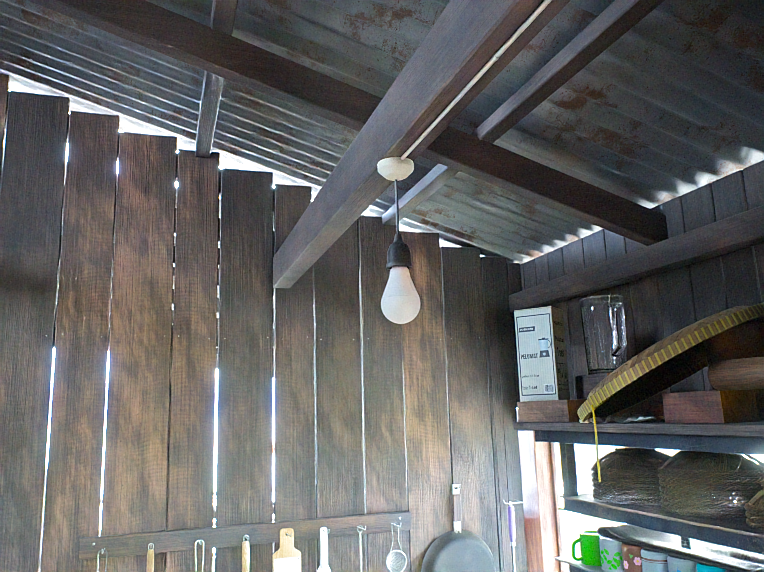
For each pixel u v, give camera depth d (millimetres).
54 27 1809
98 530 1954
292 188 2351
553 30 1350
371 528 2186
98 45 1839
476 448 2379
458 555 2225
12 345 1977
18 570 1872
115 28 1466
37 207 2074
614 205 1789
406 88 1028
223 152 2346
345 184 1367
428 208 2331
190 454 2075
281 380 2207
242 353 2185
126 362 2068
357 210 1421
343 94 1597
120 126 2338
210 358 2150
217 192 2264
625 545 1500
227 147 2286
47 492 1932
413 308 1086
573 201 1749
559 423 1572
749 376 1158
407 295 1140
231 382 2156
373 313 2356
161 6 1596
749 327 1294
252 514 2098
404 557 2172
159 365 2097
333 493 2190
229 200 2272
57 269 2058
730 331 1314
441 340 2419
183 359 2123
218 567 2037
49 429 1967
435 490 2302
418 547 2244
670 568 1359
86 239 2101
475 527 2320
